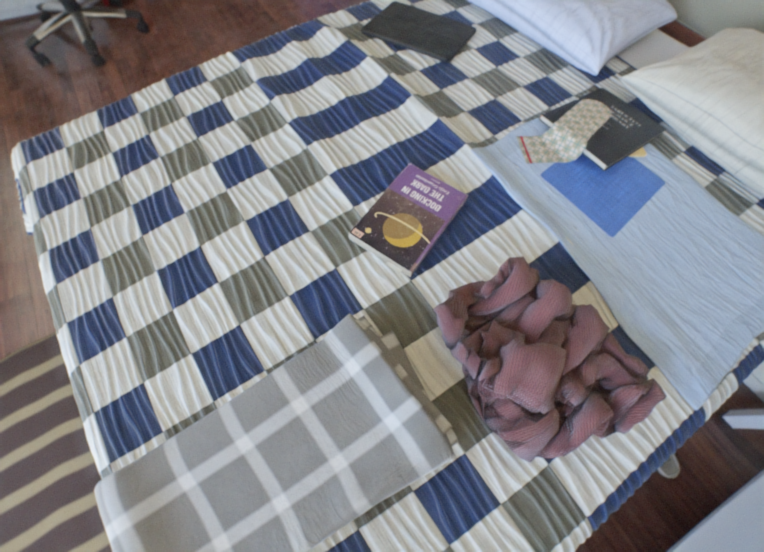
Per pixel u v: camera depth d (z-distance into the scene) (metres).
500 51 1.004
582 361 0.584
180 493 0.515
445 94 0.916
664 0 0.980
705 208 0.777
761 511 0.820
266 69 0.956
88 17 1.880
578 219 0.760
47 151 0.854
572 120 0.837
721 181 0.814
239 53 0.986
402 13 1.053
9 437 1.090
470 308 0.639
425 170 0.813
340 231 0.746
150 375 0.627
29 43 1.792
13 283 1.324
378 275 0.707
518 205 0.760
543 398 0.530
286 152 0.832
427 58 0.984
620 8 0.910
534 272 0.614
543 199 0.779
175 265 0.718
